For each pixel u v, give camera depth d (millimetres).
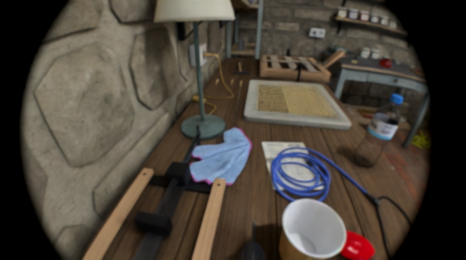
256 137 573
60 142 261
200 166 457
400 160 1714
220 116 688
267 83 935
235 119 668
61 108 251
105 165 380
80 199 315
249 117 644
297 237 308
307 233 304
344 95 2257
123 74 409
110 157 394
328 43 1942
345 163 472
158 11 371
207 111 723
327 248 253
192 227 332
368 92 2171
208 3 349
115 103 370
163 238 313
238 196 391
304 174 442
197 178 424
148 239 291
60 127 255
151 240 290
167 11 353
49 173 250
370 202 366
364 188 399
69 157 280
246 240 312
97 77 316
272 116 642
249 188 408
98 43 317
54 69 235
